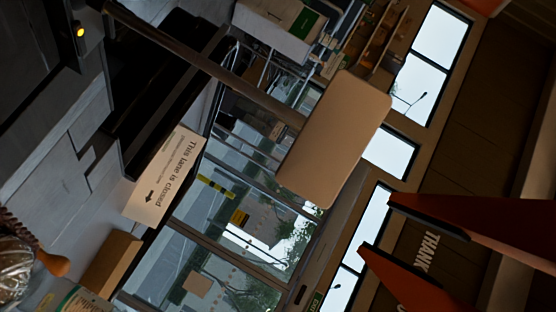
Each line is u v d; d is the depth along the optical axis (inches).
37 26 18.14
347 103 17.96
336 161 18.13
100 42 23.59
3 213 15.12
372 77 304.73
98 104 27.68
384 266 6.17
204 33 48.83
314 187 18.24
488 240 5.44
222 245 244.84
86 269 49.34
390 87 308.30
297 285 240.23
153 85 45.45
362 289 252.70
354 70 303.74
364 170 272.21
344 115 18.00
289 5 194.12
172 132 49.03
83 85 24.56
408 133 294.93
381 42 302.87
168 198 50.96
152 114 44.34
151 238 74.27
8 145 20.98
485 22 343.90
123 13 18.39
